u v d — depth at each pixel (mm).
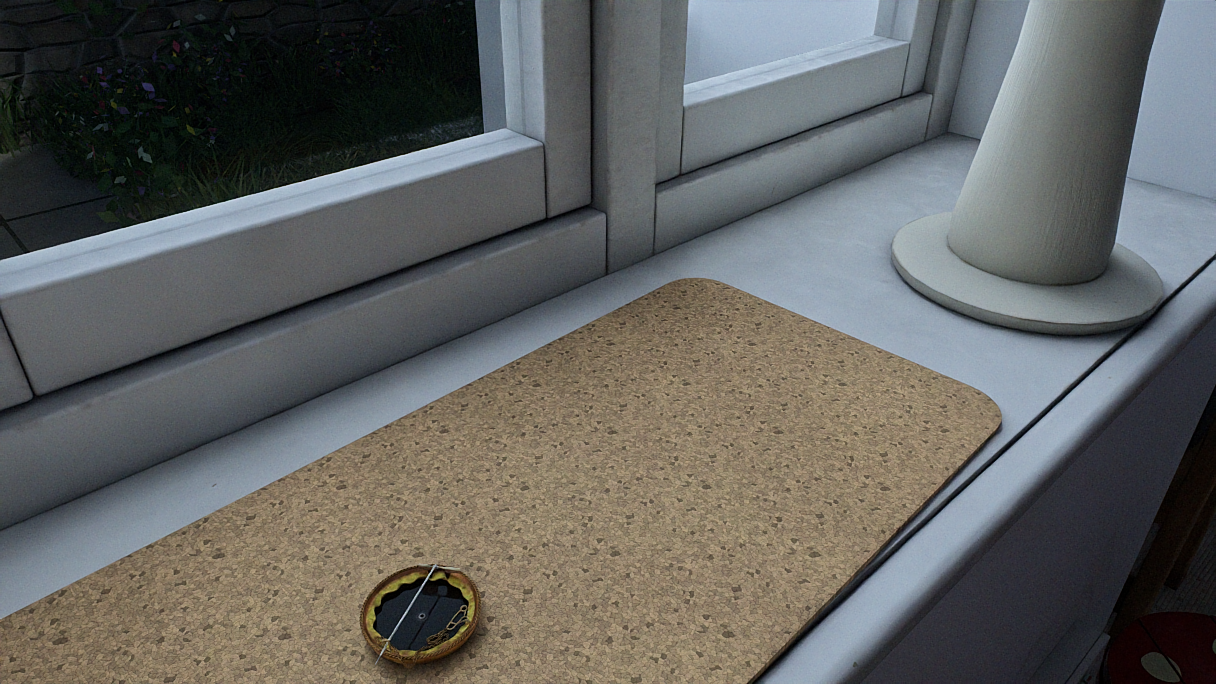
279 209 482
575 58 570
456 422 490
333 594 382
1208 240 714
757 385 523
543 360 545
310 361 506
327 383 520
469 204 559
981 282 610
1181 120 788
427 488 442
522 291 602
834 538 413
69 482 436
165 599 379
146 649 357
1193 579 1564
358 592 383
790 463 461
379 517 424
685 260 677
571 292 631
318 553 403
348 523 420
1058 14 541
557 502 434
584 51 573
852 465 459
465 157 555
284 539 411
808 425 489
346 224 503
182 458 468
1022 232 593
